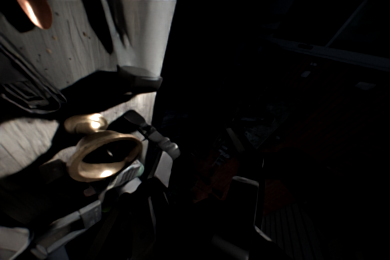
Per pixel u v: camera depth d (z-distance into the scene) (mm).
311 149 1701
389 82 1178
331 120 1495
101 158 208
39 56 140
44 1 119
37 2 118
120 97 244
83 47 162
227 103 2242
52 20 127
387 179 1204
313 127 1617
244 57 1853
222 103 2303
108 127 264
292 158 54
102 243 61
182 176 3267
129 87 192
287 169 54
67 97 181
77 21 145
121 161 218
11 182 191
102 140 148
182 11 919
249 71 1409
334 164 1602
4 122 149
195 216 53
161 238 51
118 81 209
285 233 1794
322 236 1354
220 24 1195
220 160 2762
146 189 80
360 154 1437
